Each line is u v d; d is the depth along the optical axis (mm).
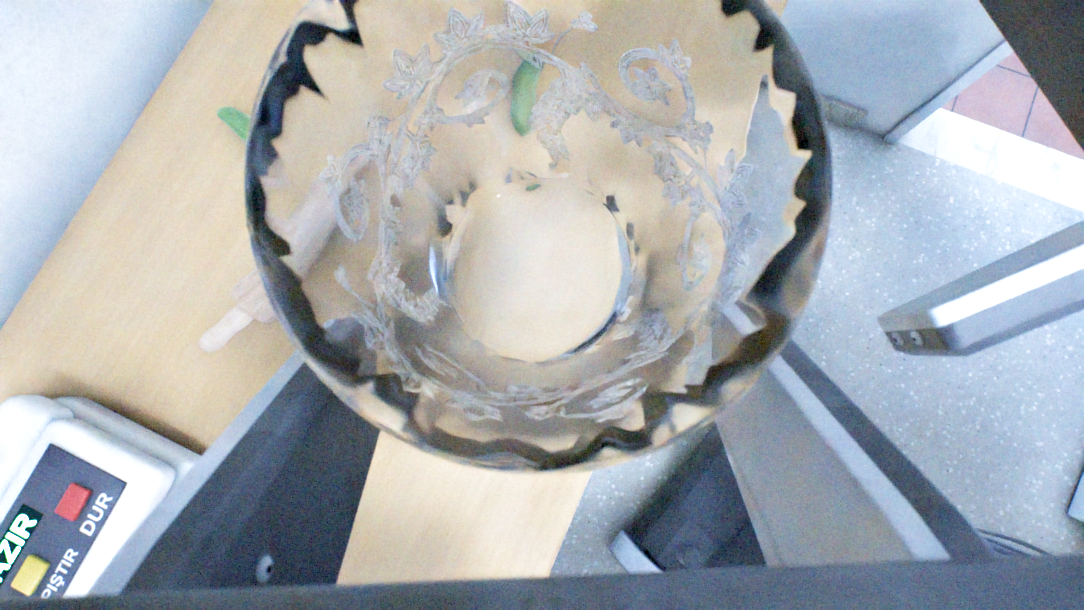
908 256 1349
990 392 1278
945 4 1020
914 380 1288
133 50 485
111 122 493
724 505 1062
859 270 1345
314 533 67
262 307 418
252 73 499
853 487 52
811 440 60
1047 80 109
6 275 462
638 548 1082
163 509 52
